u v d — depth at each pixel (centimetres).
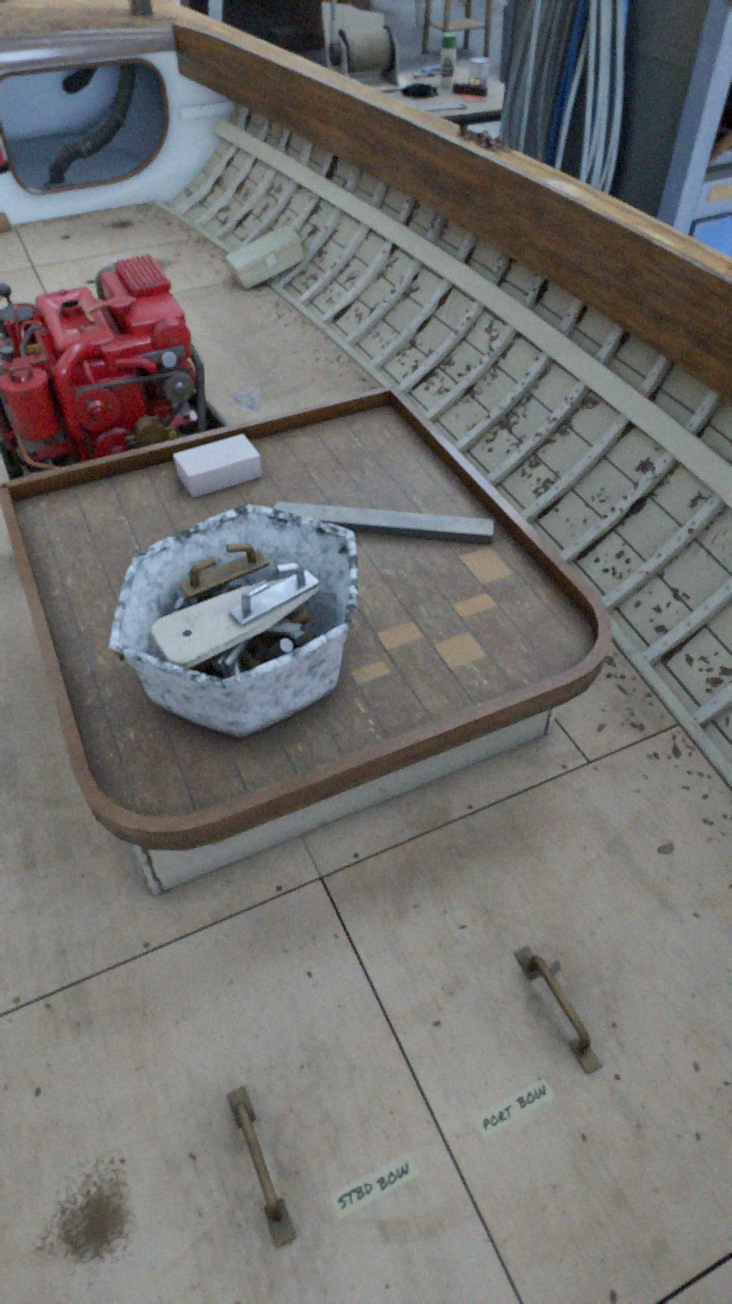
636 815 121.2
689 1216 87.7
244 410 198.3
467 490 139.3
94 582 124.2
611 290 146.5
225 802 97.7
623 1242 86.2
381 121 193.3
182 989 104.4
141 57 265.1
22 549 124.8
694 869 115.2
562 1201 88.7
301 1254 85.7
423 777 123.1
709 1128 93.4
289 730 104.9
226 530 110.8
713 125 196.0
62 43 252.5
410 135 185.6
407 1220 87.7
